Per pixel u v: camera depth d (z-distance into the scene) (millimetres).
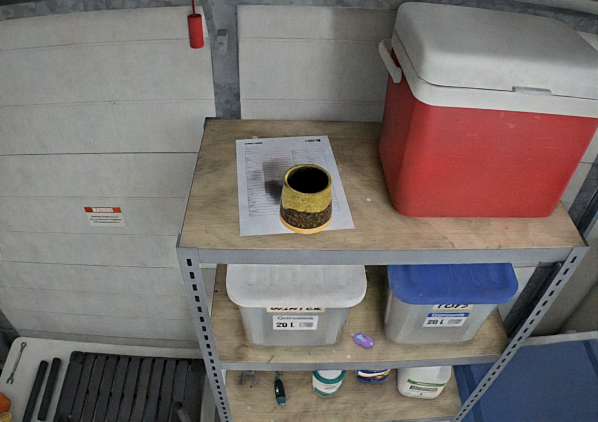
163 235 1579
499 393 1571
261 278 996
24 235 1577
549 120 726
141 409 1575
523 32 754
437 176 813
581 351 1685
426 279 1004
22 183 1405
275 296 958
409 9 790
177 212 1506
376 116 1267
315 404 1455
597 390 1554
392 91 882
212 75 1172
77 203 1471
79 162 1354
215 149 1027
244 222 866
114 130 1279
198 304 931
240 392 1477
